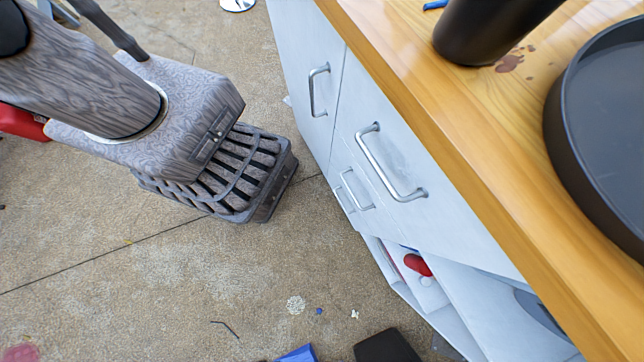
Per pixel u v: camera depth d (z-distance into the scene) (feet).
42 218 3.321
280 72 4.138
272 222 3.230
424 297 1.846
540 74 0.505
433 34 0.508
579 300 0.359
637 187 0.398
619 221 0.337
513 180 0.425
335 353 2.695
